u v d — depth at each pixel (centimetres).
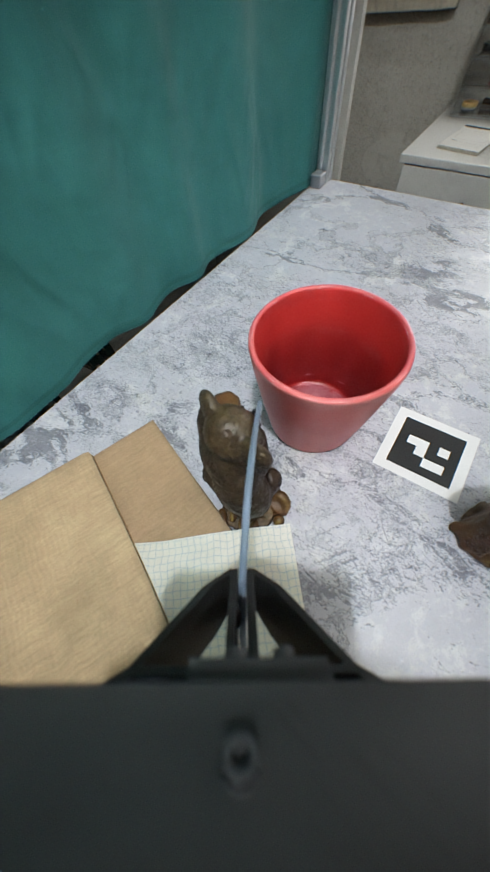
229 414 13.8
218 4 26.6
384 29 96.1
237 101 32.2
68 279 28.7
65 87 21.3
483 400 27.4
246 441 13.5
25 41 18.8
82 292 30.4
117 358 34.2
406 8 88.8
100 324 33.7
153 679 7.5
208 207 37.3
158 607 20.5
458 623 19.5
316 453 26.3
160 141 28.2
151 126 27.1
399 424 26.9
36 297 27.0
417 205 44.4
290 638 9.6
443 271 36.6
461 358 29.9
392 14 93.1
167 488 25.3
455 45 90.5
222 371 31.9
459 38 89.2
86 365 79.4
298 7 33.8
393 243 40.3
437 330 32.0
